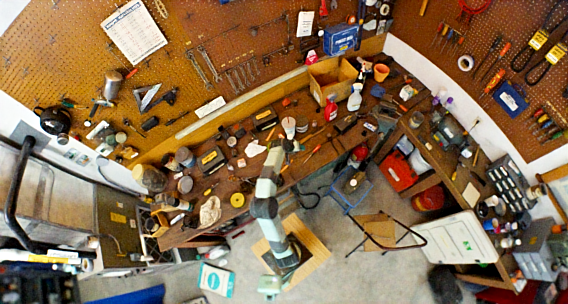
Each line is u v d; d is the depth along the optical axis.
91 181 1.153
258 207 0.722
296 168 1.314
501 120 0.823
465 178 1.039
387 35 1.565
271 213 0.722
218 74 1.128
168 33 0.764
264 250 1.251
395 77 1.538
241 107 1.473
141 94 0.930
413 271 1.487
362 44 1.527
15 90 0.382
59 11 0.357
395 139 1.579
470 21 0.709
